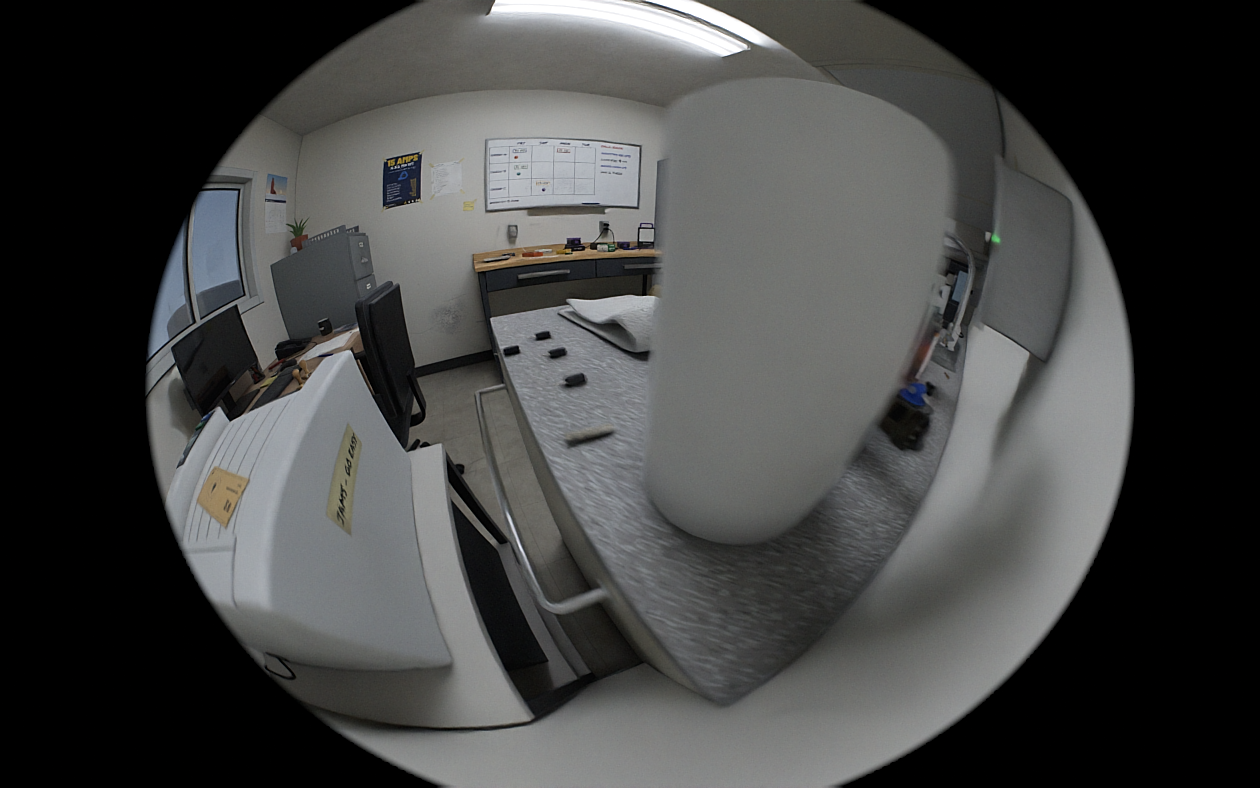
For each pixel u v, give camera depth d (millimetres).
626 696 165
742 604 115
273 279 680
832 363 75
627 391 292
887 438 230
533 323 467
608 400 278
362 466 223
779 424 93
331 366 221
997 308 67
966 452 129
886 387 82
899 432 156
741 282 76
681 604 117
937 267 56
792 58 500
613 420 252
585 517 166
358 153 761
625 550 147
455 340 1997
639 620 130
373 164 897
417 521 309
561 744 52
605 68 873
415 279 1583
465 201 1452
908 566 87
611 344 393
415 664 109
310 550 85
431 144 1043
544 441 224
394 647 94
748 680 74
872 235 51
